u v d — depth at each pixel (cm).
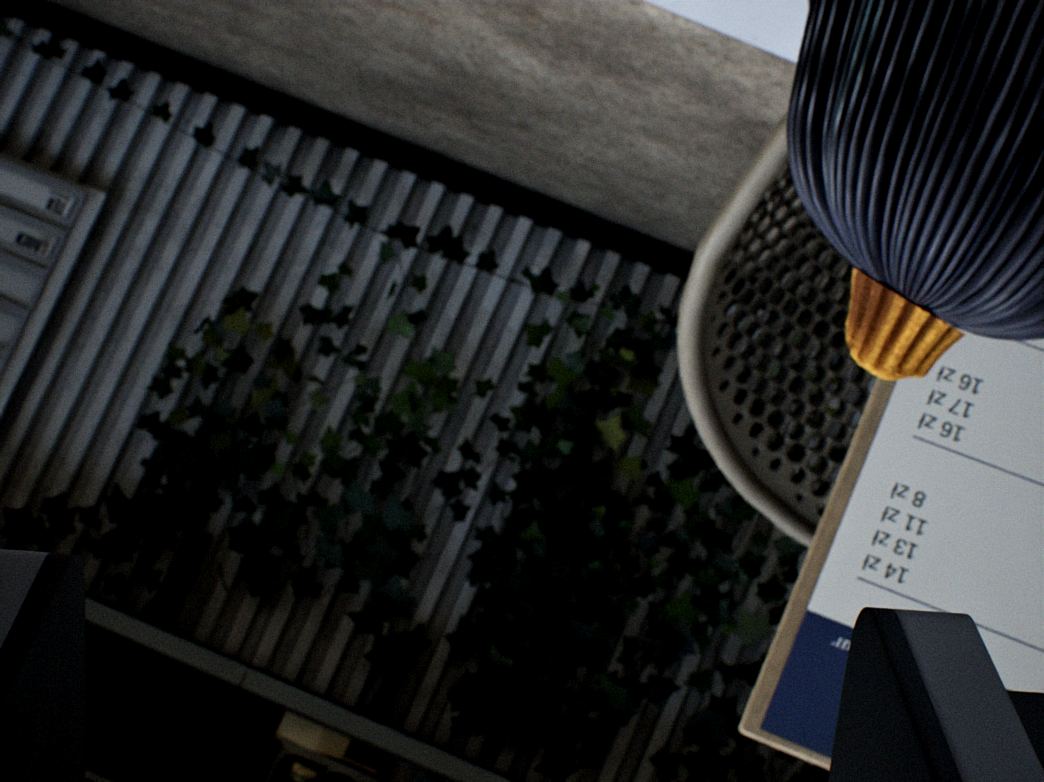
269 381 365.2
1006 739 11.2
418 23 311.5
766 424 111.4
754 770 348.3
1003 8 32.4
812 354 369.8
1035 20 32.3
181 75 387.4
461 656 364.6
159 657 380.8
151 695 380.0
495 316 376.5
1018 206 33.2
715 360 107.0
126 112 388.9
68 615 12.4
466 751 359.4
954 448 47.3
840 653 47.2
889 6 33.6
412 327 366.1
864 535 47.4
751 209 96.2
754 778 348.0
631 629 361.8
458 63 322.5
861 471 47.6
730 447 110.5
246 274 381.2
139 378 376.2
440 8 300.4
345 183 381.7
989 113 32.6
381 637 359.7
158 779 376.3
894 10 33.3
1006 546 46.8
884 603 47.2
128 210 382.9
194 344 377.0
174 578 355.3
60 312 381.8
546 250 376.7
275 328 376.7
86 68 382.3
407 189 380.7
